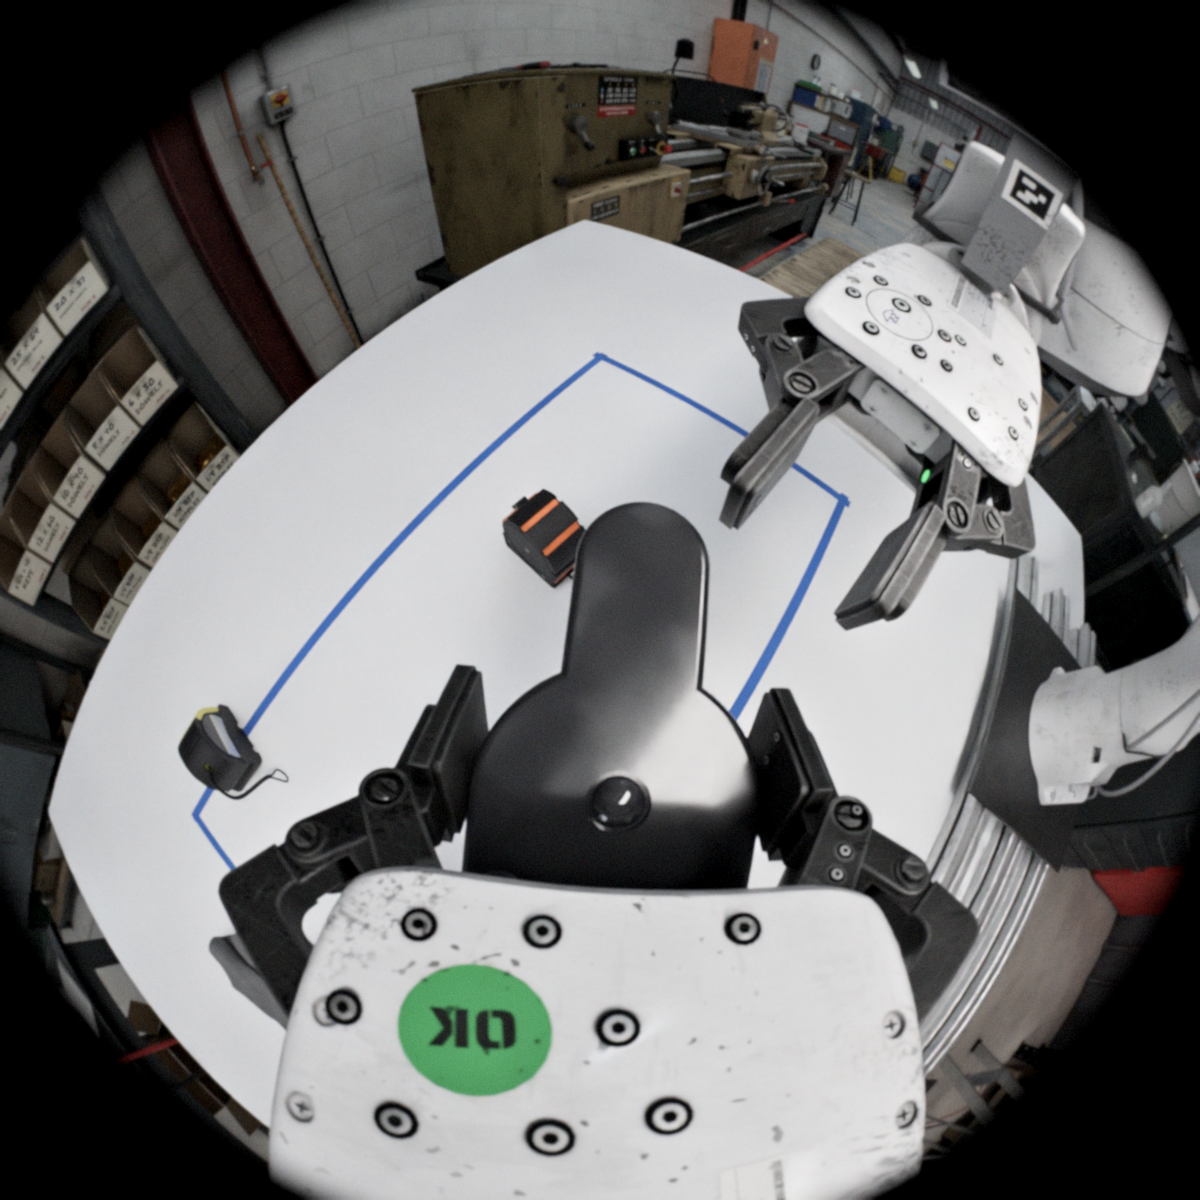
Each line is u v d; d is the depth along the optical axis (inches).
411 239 61.60
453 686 4.34
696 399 20.68
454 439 19.53
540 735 4.38
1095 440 31.90
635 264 25.79
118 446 18.73
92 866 10.62
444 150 28.88
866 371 4.70
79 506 17.20
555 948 1.99
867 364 4.33
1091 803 26.64
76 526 18.90
